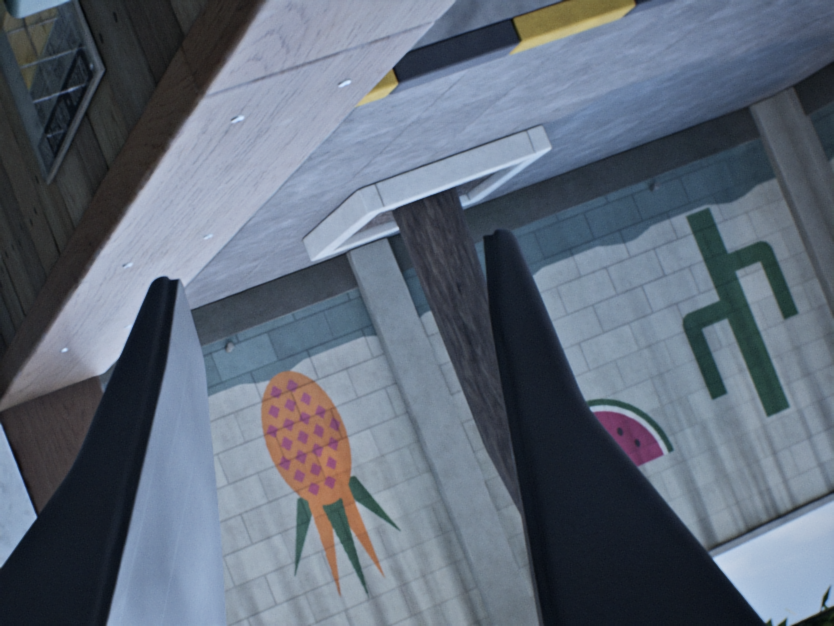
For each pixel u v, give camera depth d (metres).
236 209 1.456
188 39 1.000
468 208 11.895
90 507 0.157
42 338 1.763
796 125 12.405
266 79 1.037
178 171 1.202
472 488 11.515
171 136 1.100
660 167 12.309
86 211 1.386
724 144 12.468
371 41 1.054
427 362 11.570
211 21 0.953
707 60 9.458
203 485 0.181
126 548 0.153
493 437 9.564
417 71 6.228
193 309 11.313
